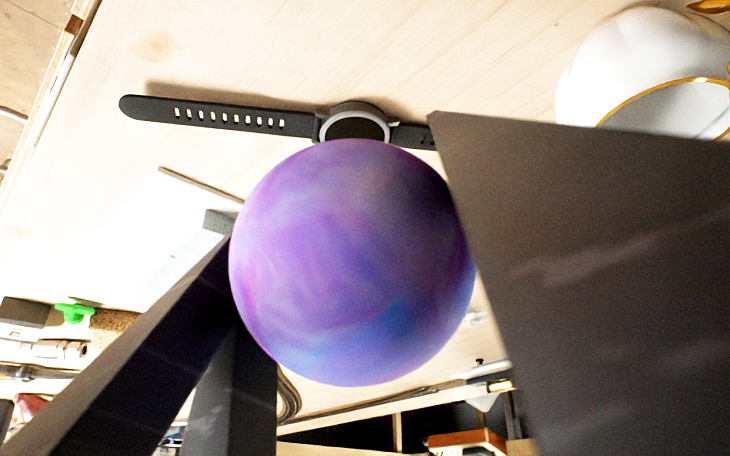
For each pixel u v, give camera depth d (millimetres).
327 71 277
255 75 279
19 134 1862
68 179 366
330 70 276
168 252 432
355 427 3678
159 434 56
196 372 63
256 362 73
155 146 333
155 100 279
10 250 464
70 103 298
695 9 227
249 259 58
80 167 353
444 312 58
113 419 52
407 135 314
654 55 203
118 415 52
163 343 60
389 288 54
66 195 384
